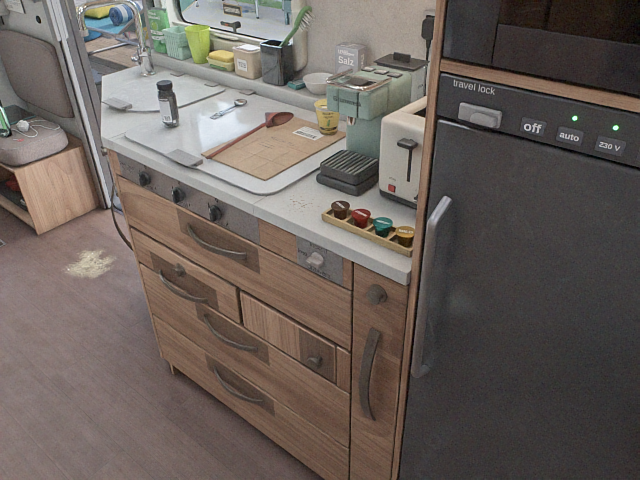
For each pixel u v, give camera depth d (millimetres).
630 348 736
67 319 2196
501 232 784
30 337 2119
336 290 1093
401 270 943
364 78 1101
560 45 618
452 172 791
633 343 730
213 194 1211
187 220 1350
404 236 969
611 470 851
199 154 1308
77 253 2563
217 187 1194
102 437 1745
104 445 1721
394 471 1263
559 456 908
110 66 4854
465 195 795
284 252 1148
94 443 1727
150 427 1771
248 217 1173
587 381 805
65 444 1727
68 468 1659
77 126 2740
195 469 1645
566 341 797
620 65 588
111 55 5124
